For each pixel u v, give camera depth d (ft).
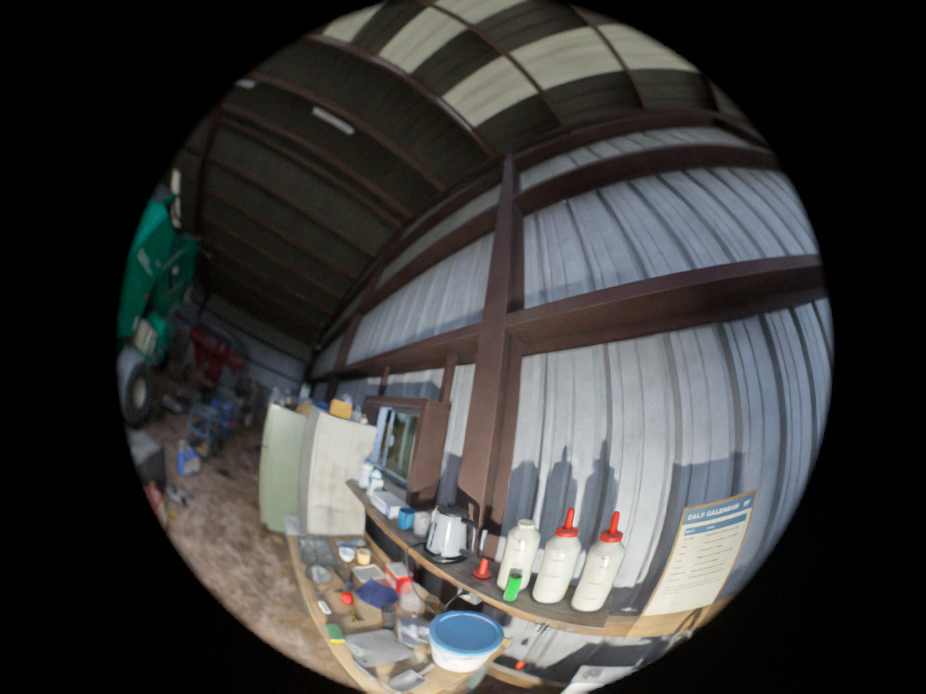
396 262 13.037
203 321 10.427
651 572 0.832
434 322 6.041
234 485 3.637
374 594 1.469
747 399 0.925
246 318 24.533
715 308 1.555
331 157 9.539
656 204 2.601
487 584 1.228
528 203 5.124
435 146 9.494
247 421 12.219
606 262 3.136
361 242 18.883
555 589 0.896
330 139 7.913
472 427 2.898
